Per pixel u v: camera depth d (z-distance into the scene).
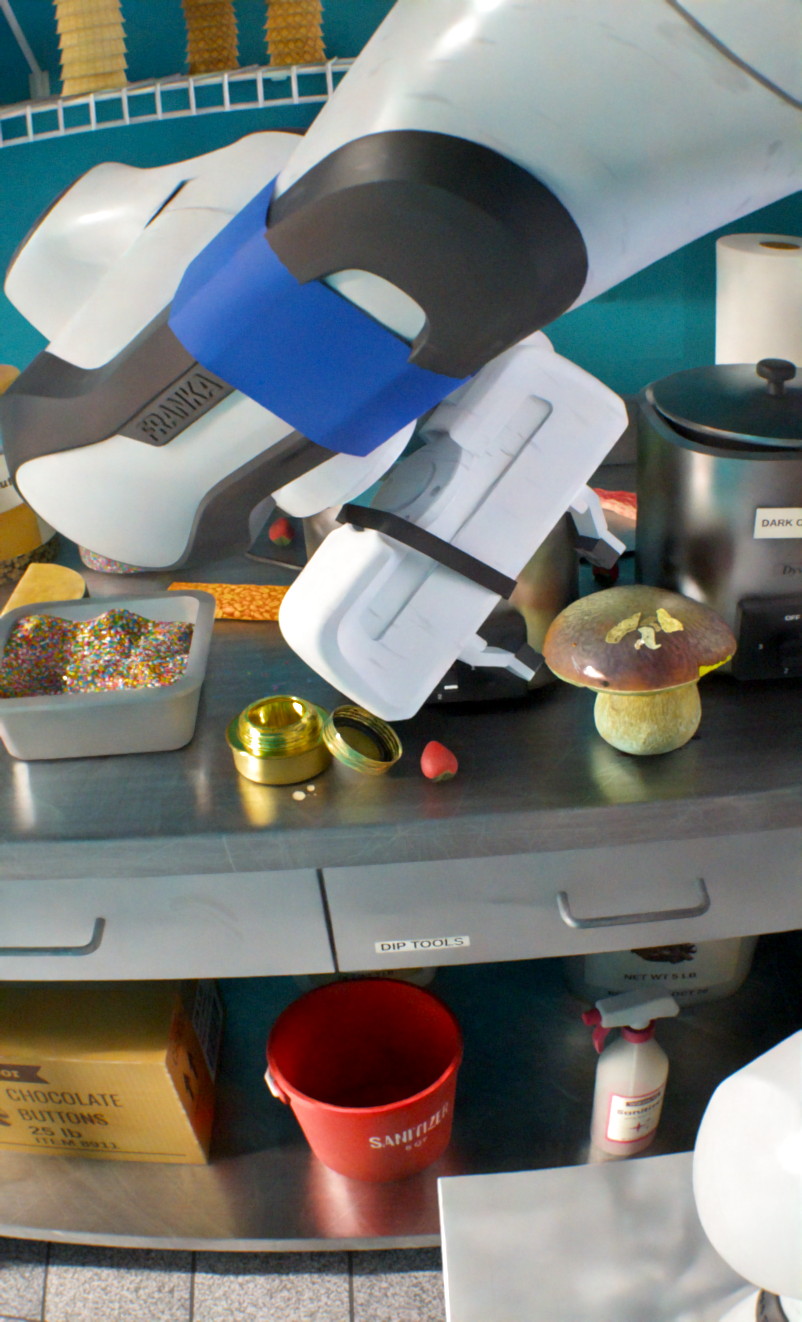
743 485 0.789
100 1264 1.350
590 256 0.232
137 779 0.837
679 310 1.207
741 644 0.844
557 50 0.195
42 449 0.354
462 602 0.561
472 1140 1.281
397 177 0.217
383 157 0.218
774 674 0.859
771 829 0.800
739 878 0.873
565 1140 1.270
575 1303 0.576
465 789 0.807
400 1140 1.172
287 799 0.808
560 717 0.873
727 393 0.847
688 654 0.753
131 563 0.401
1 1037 1.173
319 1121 1.159
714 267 1.179
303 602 0.546
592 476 1.256
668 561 0.863
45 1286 1.306
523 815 0.782
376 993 1.287
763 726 0.845
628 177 0.215
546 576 0.830
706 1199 0.300
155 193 0.402
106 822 0.796
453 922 0.884
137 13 0.993
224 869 0.798
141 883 0.851
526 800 0.792
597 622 0.775
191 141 1.083
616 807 0.782
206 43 0.911
